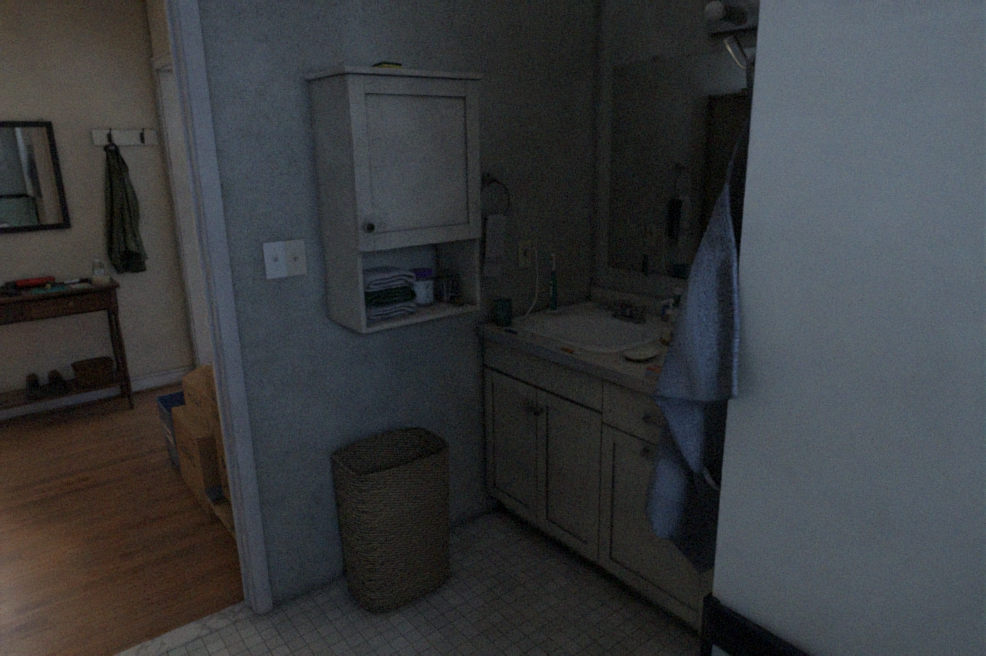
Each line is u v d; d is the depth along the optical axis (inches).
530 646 83.15
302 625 87.59
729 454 25.79
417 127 78.99
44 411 160.26
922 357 19.74
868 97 19.66
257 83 76.53
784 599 24.97
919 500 20.52
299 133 80.69
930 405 19.80
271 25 76.23
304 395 87.95
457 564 99.71
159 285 171.62
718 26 89.47
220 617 89.09
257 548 87.47
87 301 151.31
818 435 22.76
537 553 102.00
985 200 17.83
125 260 161.76
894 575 21.54
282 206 81.16
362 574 88.56
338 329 89.14
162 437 145.90
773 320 23.34
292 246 82.74
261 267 81.03
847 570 22.79
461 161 83.81
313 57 79.93
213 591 94.67
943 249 18.81
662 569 83.09
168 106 162.02
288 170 80.74
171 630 87.12
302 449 89.32
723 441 27.93
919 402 20.02
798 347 22.78
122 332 168.40
